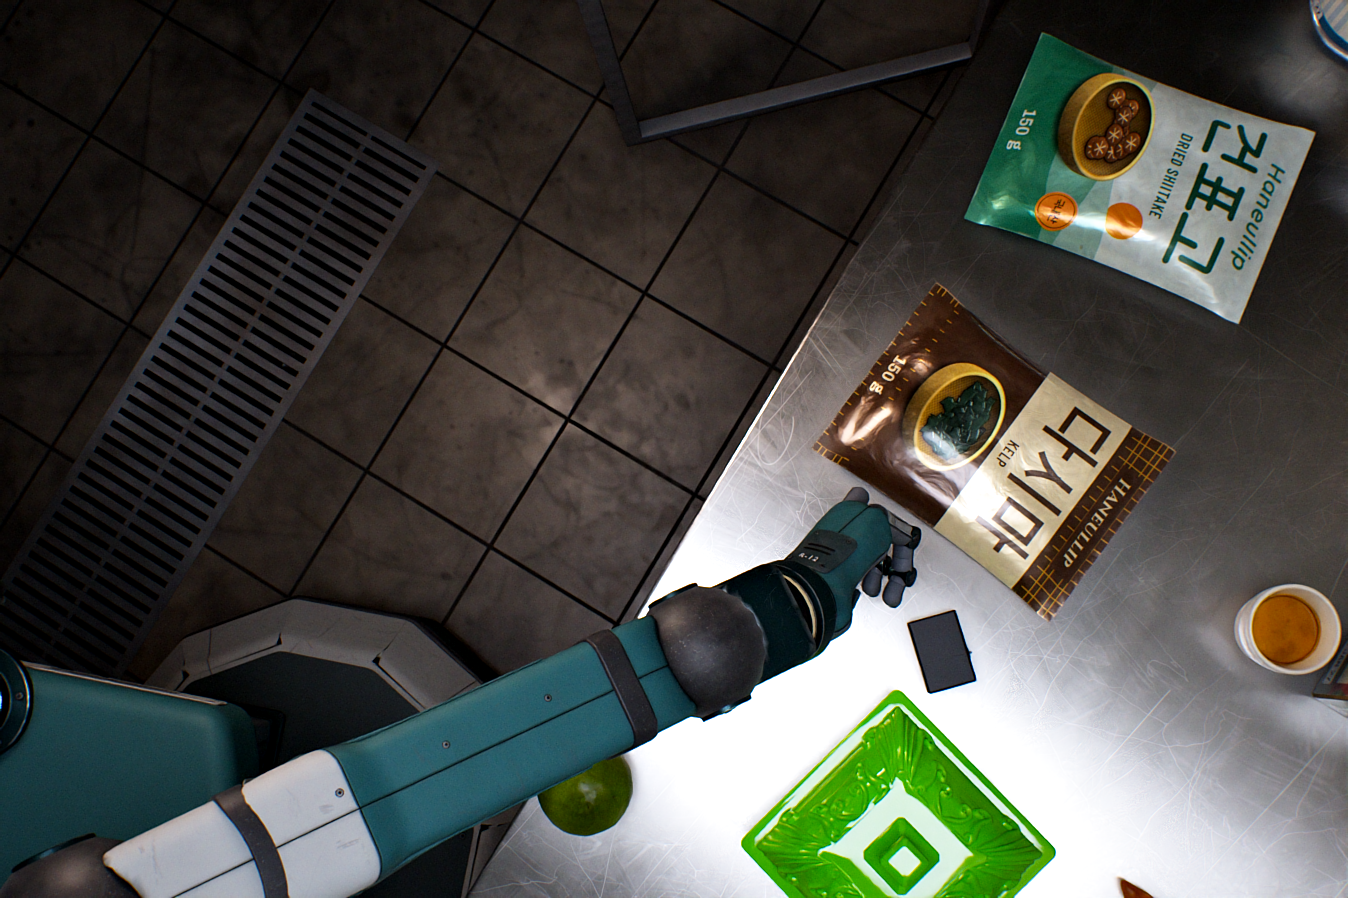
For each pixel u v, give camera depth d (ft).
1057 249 3.997
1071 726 3.858
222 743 3.827
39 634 7.300
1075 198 3.869
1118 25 4.051
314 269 7.079
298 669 6.021
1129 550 3.895
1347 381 3.897
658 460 6.844
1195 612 3.864
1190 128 3.852
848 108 6.953
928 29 6.963
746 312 6.886
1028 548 3.794
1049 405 3.813
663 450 6.847
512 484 6.888
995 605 3.908
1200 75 4.017
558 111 7.067
